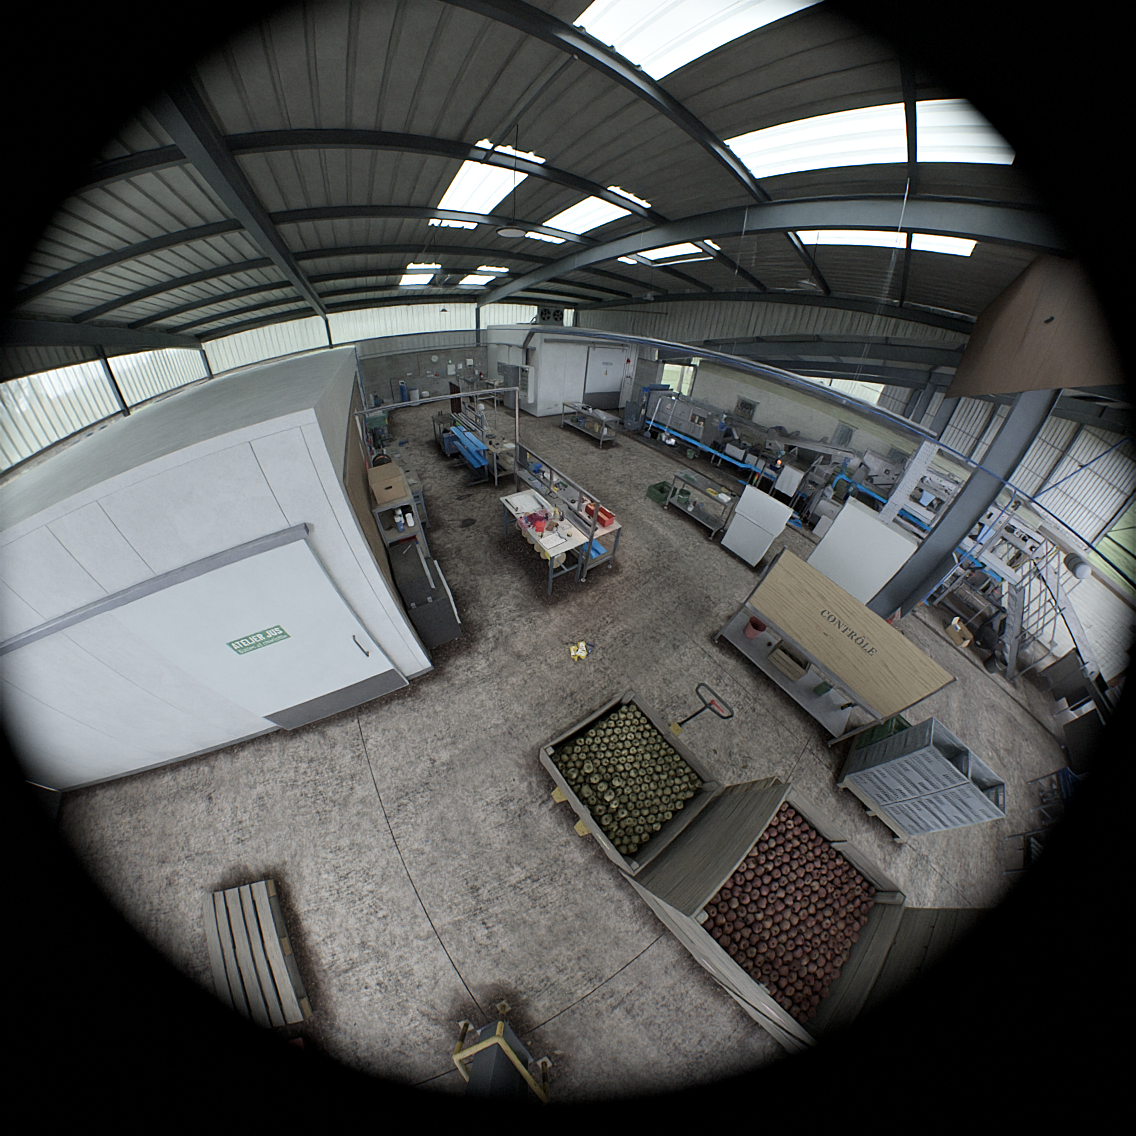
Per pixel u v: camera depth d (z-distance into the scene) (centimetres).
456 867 149.3
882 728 183.9
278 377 270.5
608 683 309.9
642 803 166.0
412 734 243.0
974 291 177.4
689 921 63.6
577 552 445.4
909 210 113.4
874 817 139.2
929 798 99.8
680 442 922.4
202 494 98.4
